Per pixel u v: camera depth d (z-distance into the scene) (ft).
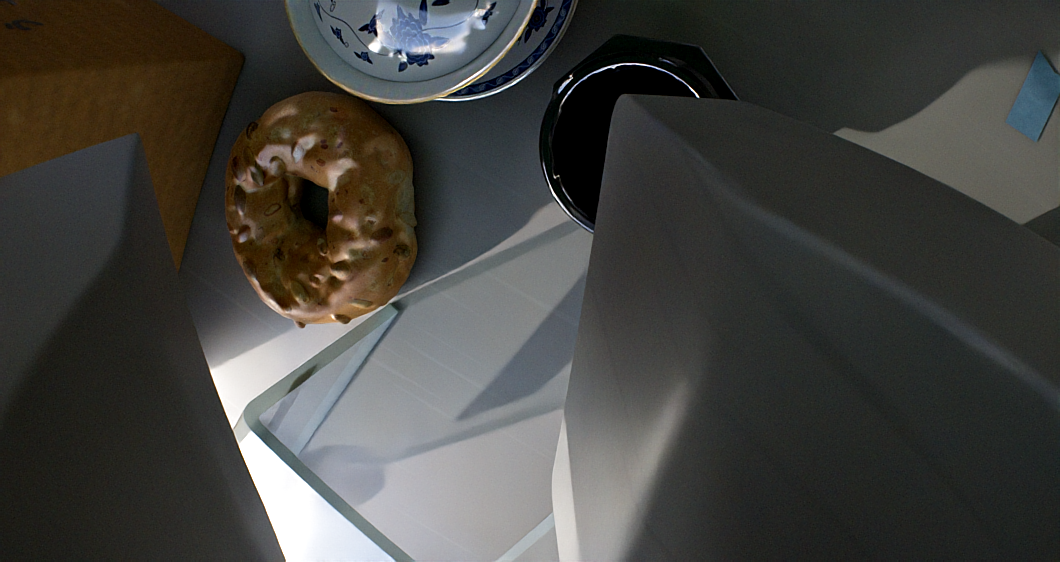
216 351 1.001
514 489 0.901
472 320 0.849
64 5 0.686
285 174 0.820
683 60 0.586
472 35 0.568
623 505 0.185
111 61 0.618
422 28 0.560
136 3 0.822
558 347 0.825
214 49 0.804
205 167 0.902
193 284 0.980
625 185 0.181
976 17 0.575
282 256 0.824
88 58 0.595
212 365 1.013
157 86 0.709
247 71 0.852
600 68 0.517
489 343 0.851
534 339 0.832
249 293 0.947
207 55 0.773
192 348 0.167
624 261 0.184
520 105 0.759
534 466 0.882
